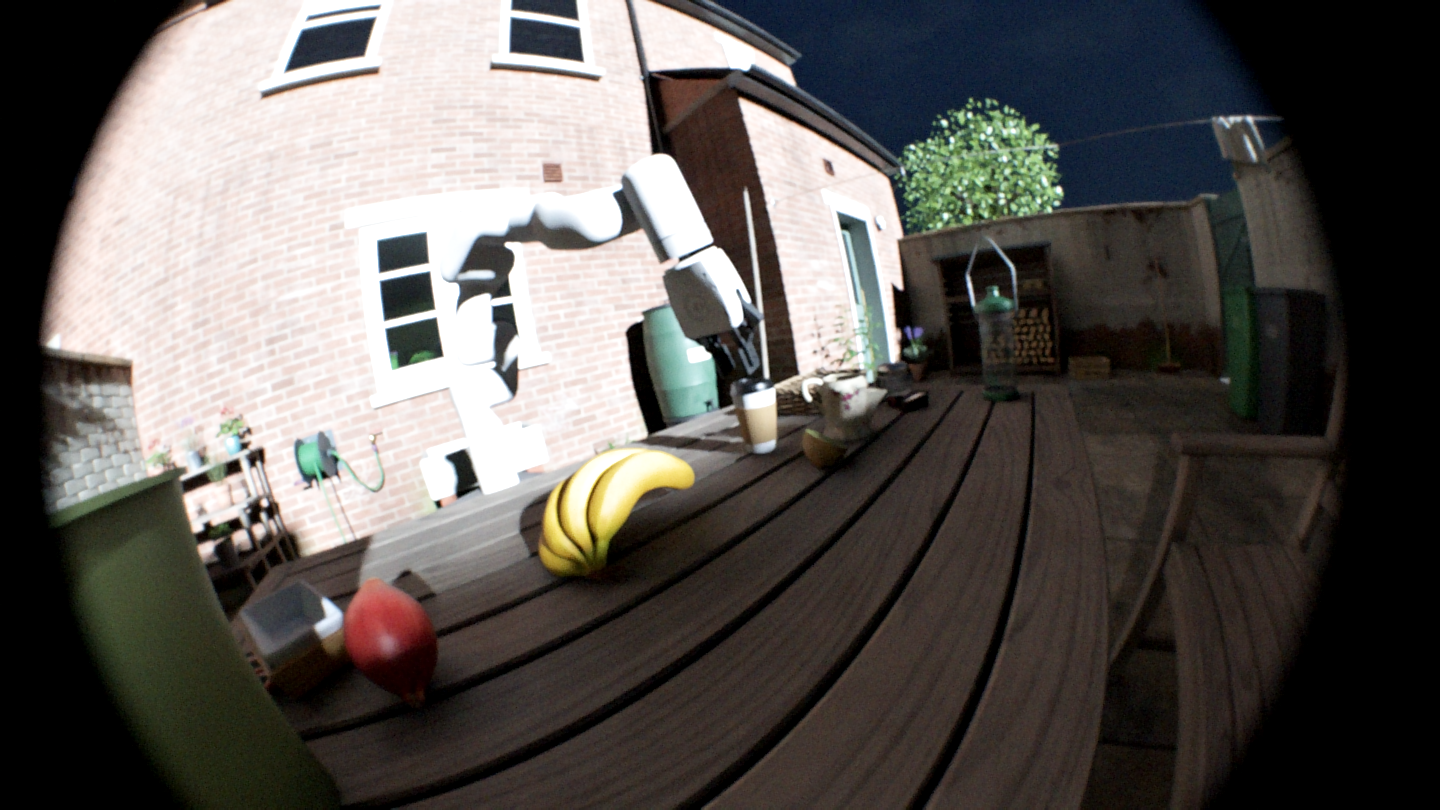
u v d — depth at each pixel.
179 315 0.680
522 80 2.157
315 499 1.499
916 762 0.089
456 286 2.139
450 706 0.149
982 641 0.137
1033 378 2.945
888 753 0.099
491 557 0.349
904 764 0.091
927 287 4.197
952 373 3.825
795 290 2.718
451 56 1.704
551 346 2.590
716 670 0.178
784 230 2.639
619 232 0.443
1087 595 0.120
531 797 0.096
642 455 0.332
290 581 0.273
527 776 0.108
